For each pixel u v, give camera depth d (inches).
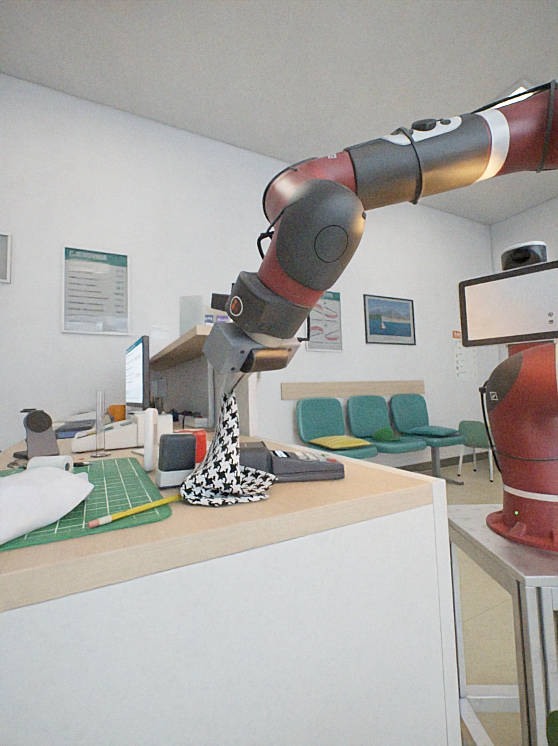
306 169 17.82
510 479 28.76
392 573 18.36
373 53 86.53
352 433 125.47
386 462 137.95
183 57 86.06
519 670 22.84
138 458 30.97
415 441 116.64
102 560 12.37
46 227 90.82
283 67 89.52
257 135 112.93
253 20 78.00
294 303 16.07
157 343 101.42
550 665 21.62
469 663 44.15
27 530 13.73
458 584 33.86
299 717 15.37
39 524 14.18
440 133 18.25
